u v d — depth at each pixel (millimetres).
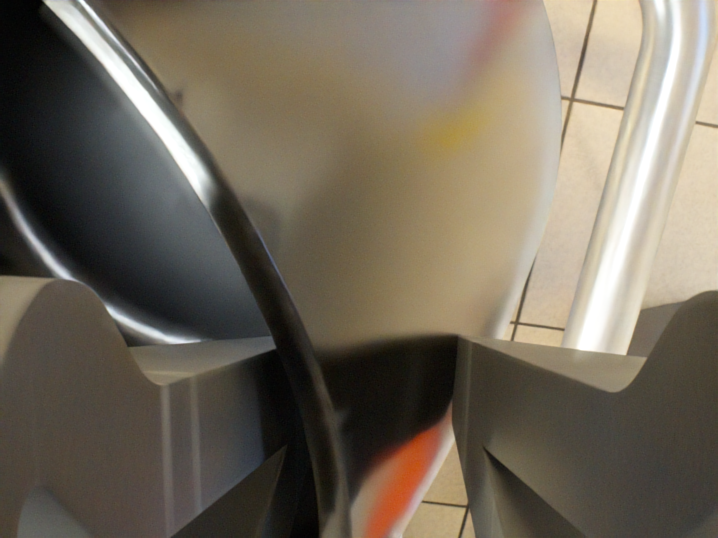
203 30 75
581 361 78
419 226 97
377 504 92
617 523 55
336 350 80
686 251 1254
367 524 91
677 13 272
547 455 71
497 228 124
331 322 79
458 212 108
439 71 110
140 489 54
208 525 86
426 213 99
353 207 85
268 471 92
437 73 109
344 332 81
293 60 83
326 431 80
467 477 102
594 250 308
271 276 74
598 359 80
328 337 79
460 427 107
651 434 51
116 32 68
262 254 73
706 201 1226
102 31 68
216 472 70
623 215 298
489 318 125
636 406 53
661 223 300
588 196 1219
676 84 279
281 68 81
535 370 75
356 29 95
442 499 1404
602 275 307
